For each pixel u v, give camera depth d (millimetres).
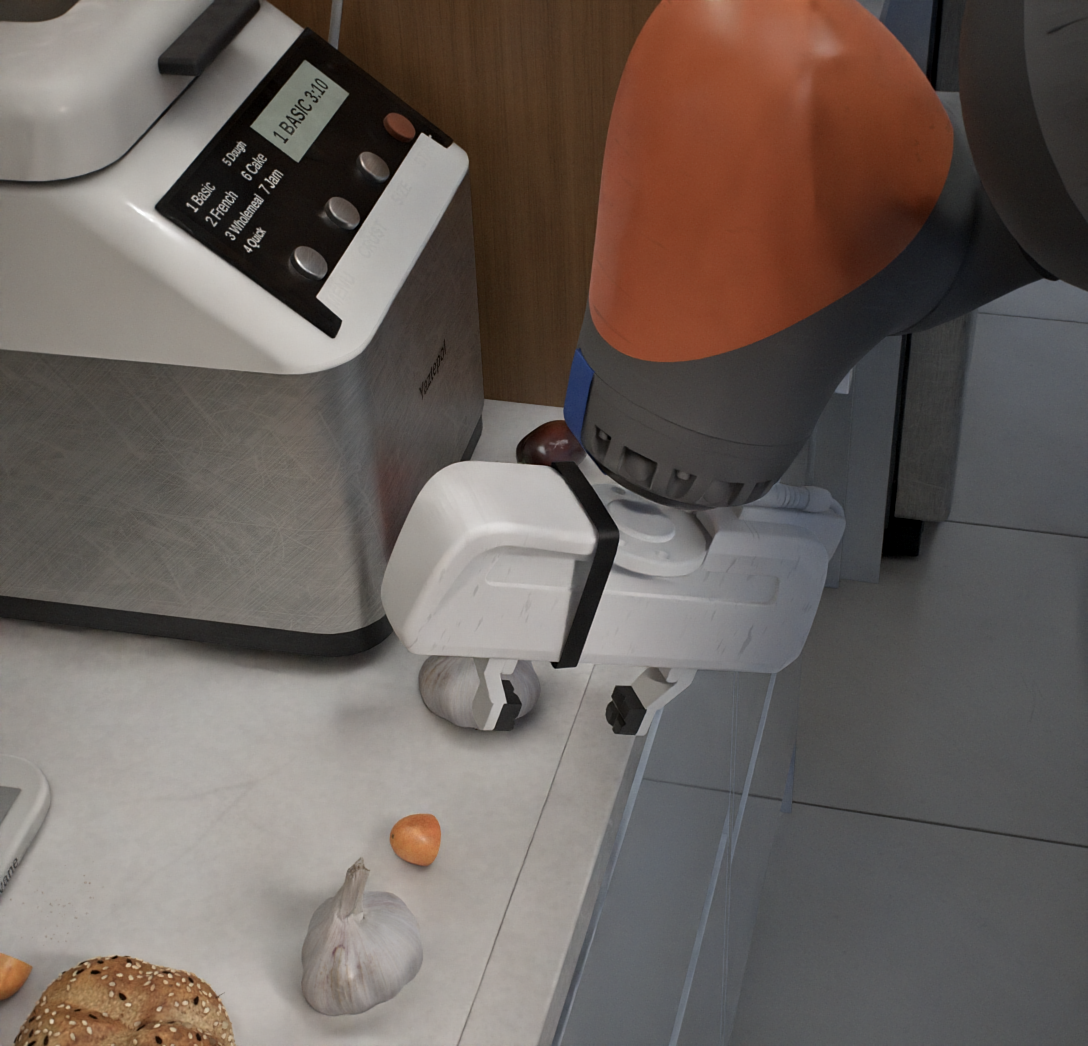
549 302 1156
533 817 906
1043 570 2507
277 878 879
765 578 812
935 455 2406
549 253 1135
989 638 2397
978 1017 1911
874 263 670
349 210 939
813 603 828
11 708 985
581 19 1039
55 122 826
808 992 1946
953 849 2102
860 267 668
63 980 780
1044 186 540
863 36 645
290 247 898
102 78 841
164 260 856
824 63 633
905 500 2460
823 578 822
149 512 947
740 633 823
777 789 1922
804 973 1967
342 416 897
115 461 932
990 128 547
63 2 979
